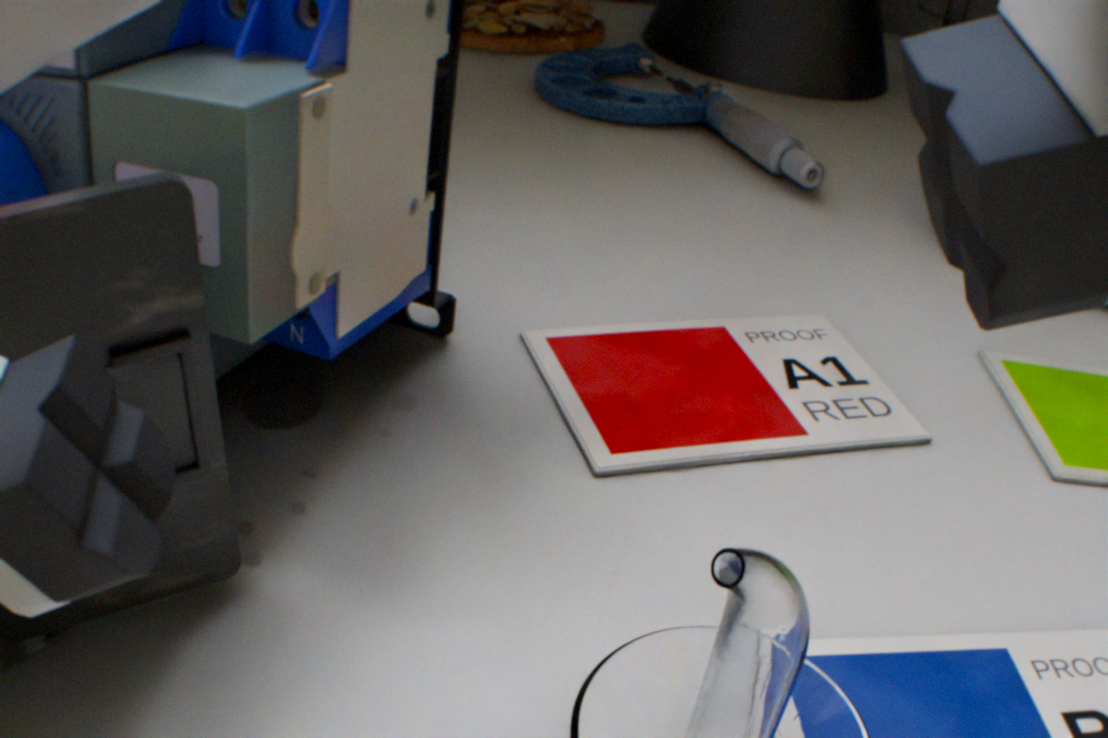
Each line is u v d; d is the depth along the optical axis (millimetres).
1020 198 62
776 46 476
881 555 248
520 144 398
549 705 206
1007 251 65
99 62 173
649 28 520
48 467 81
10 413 85
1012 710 215
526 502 246
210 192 178
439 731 199
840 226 378
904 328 328
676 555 239
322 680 204
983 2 631
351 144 204
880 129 471
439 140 242
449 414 267
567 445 263
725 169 403
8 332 157
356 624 215
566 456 260
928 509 263
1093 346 343
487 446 259
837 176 416
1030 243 65
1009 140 60
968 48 66
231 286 189
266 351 279
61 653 200
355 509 238
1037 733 212
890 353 315
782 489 261
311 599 218
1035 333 341
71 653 201
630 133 420
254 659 205
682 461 260
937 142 70
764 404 282
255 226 181
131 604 206
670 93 465
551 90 430
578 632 220
